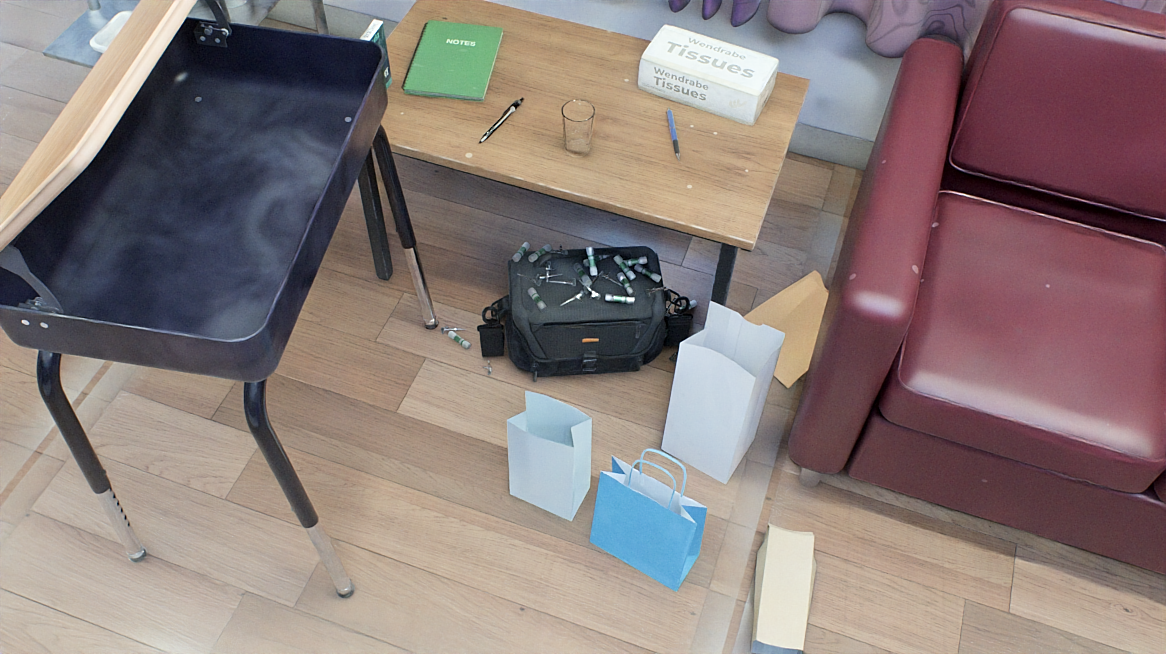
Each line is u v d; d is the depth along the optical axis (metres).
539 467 1.793
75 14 2.749
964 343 1.625
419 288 2.038
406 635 1.757
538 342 1.959
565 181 1.789
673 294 2.228
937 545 1.887
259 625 1.760
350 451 1.970
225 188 1.546
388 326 2.153
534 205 2.375
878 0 1.962
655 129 1.875
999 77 1.699
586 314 1.917
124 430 1.984
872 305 1.483
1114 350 1.629
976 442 1.617
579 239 2.316
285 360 2.093
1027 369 1.600
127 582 1.800
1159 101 1.641
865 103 2.335
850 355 1.562
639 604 1.802
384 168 1.779
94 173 1.498
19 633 1.740
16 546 1.834
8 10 2.751
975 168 1.820
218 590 1.796
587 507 1.913
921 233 1.567
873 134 2.391
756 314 2.170
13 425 1.983
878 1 1.962
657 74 1.894
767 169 1.821
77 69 2.615
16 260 1.196
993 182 1.945
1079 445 1.547
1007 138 1.756
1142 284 1.721
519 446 1.771
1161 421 1.561
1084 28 1.611
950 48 1.834
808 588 1.766
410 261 1.975
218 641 1.742
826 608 1.808
